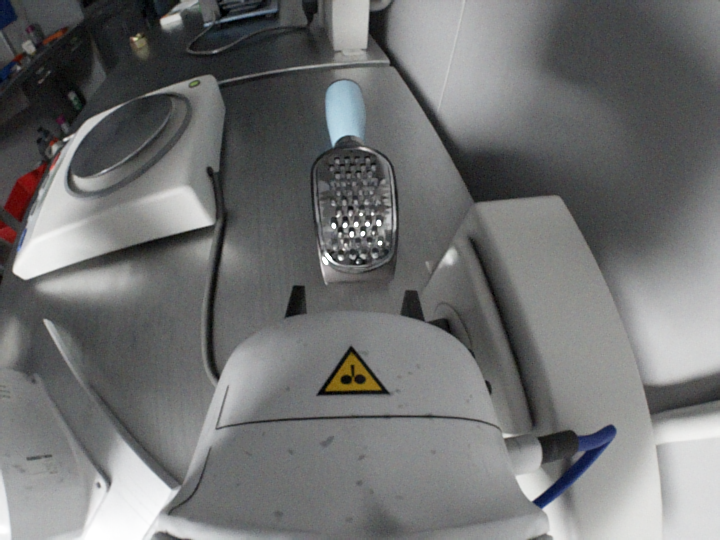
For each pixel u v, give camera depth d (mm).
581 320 91
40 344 163
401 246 226
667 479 86
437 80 342
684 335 96
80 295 200
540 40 158
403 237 229
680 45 60
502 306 103
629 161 122
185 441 156
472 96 276
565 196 187
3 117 707
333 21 340
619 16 87
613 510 56
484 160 289
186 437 157
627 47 93
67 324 186
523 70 190
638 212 124
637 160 116
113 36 1397
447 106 337
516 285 97
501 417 93
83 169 177
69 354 171
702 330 84
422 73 379
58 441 117
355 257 194
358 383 51
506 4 173
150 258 218
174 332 190
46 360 158
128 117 206
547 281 98
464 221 124
